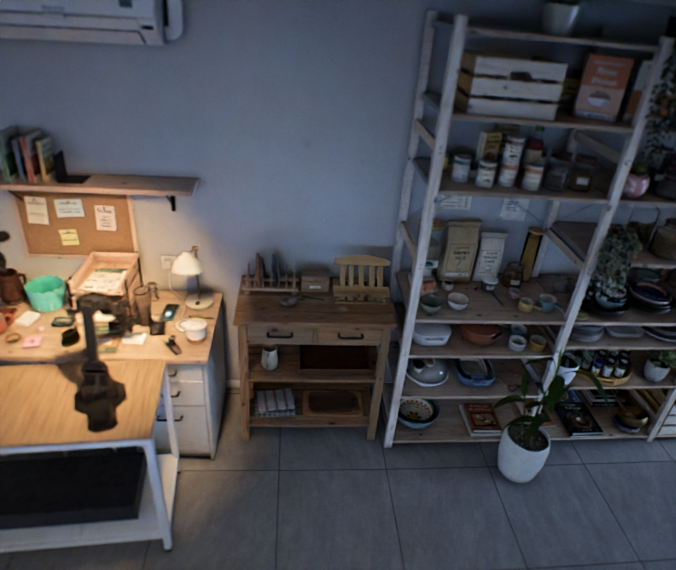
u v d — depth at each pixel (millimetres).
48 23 1987
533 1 2250
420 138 2536
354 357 2874
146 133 2419
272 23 2220
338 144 2520
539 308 2558
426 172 2345
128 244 2694
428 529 2478
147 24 2015
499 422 3086
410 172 2573
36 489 2217
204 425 2601
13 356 2267
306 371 2707
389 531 2454
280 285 2765
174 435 2501
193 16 2180
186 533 2360
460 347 2670
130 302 2691
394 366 2939
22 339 2373
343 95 2402
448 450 2934
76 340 2382
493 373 2867
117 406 2006
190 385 2457
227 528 2401
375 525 2478
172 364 2384
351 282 2662
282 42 2263
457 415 3114
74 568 2166
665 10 2305
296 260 2834
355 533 2432
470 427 3003
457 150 2582
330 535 2413
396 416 2795
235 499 2544
